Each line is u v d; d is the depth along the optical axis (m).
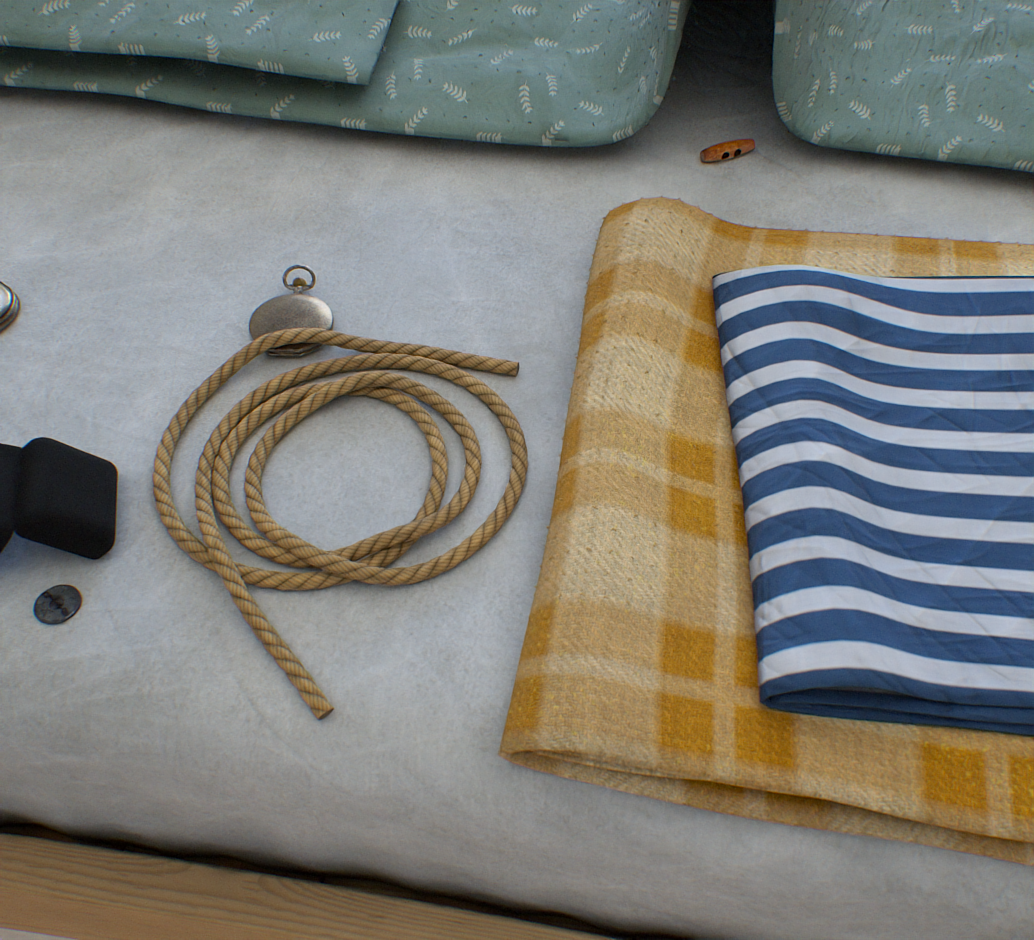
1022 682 0.501
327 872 0.663
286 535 0.574
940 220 0.741
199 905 0.627
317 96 0.798
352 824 0.576
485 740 0.527
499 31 0.836
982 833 0.476
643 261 0.655
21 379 0.668
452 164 0.790
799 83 0.762
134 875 0.638
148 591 0.575
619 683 0.498
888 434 0.592
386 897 0.627
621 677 0.499
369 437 0.635
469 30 0.840
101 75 0.814
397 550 0.578
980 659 0.508
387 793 0.536
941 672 0.501
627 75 0.797
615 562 0.529
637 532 0.544
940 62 0.810
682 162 0.785
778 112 0.746
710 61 0.860
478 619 0.561
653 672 0.508
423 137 0.811
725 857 0.518
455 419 0.631
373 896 0.627
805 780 0.483
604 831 0.524
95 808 0.631
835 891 0.522
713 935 0.617
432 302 0.703
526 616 0.562
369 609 0.566
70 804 0.631
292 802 0.563
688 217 0.696
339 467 0.623
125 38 0.786
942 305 0.653
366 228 0.749
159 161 0.792
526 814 0.528
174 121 0.822
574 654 0.502
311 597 0.571
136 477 0.622
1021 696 0.496
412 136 0.811
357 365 0.662
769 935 0.593
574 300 0.701
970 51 0.814
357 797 0.544
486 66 0.806
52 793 0.619
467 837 0.558
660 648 0.516
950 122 0.768
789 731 0.496
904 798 0.479
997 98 0.777
